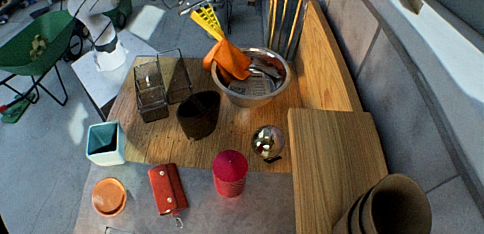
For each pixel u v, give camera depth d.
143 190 0.491
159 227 0.442
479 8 0.218
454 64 0.164
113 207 0.450
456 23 0.234
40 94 1.740
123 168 0.519
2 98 1.678
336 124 0.315
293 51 0.876
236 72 0.690
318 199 0.248
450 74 0.154
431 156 0.208
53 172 1.290
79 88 1.808
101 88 0.891
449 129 0.184
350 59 0.449
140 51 1.047
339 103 0.410
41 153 1.366
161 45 2.199
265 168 0.545
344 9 0.466
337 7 0.506
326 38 0.481
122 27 2.382
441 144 0.194
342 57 0.441
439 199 0.185
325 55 0.489
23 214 1.075
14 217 1.055
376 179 0.263
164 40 2.252
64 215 1.120
